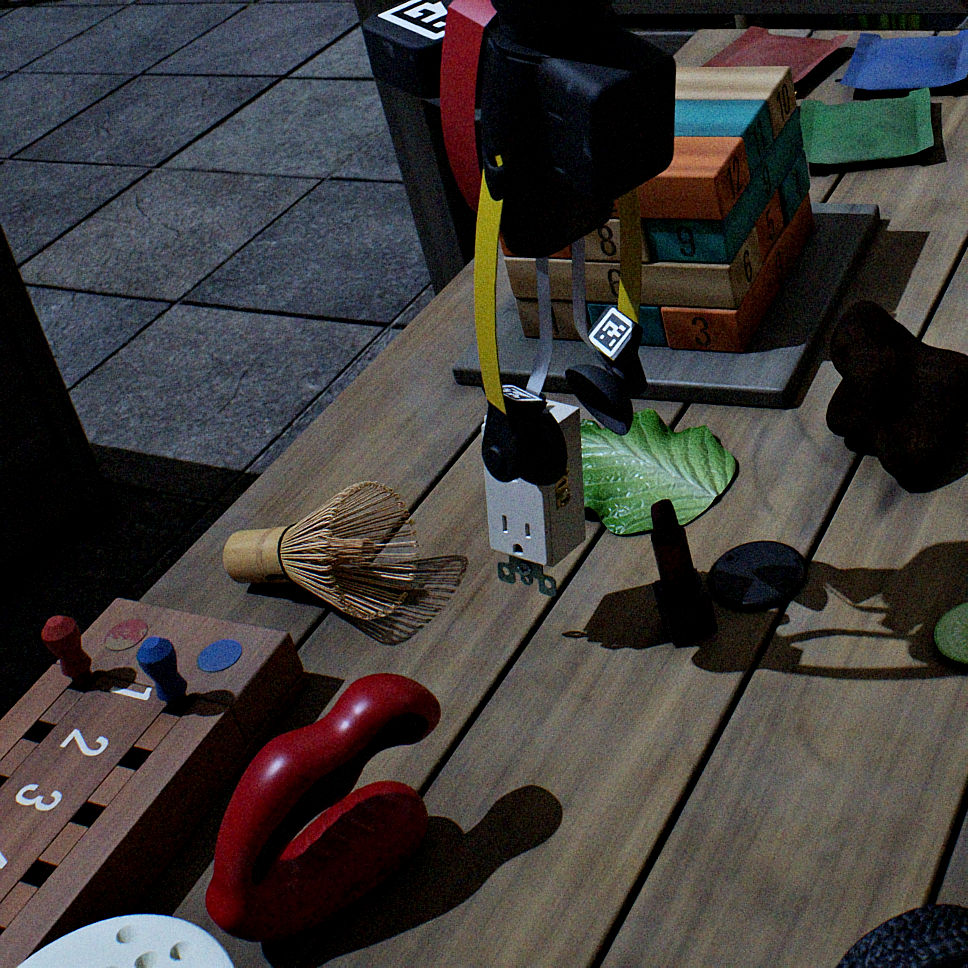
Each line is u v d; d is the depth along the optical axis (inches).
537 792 25.88
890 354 32.48
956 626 27.79
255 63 149.53
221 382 96.15
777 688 27.35
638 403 36.31
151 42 160.86
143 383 97.37
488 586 31.08
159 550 81.02
